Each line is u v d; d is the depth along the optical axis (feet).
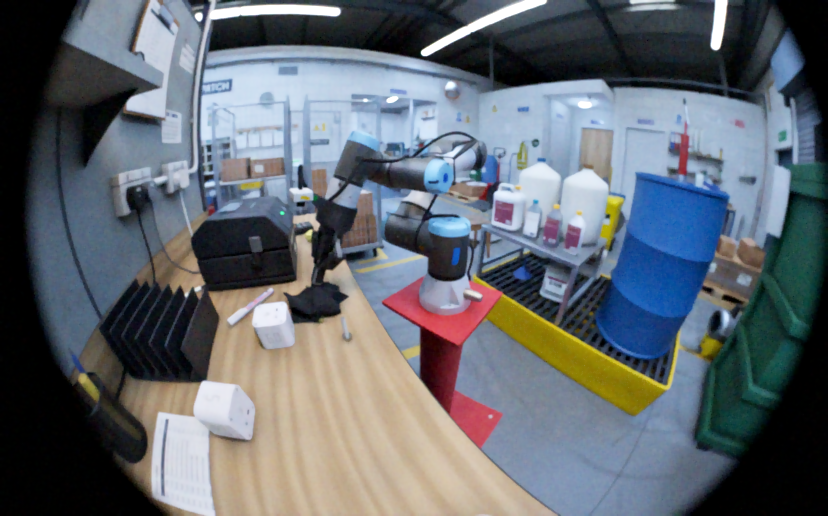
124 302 0.417
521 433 2.208
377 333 1.157
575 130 16.626
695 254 1.635
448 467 0.451
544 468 1.500
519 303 4.303
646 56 11.648
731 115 4.344
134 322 0.384
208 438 0.285
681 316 1.772
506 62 23.475
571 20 11.492
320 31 16.190
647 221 2.358
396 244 1.786
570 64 18.913
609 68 17.040
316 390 0.737
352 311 1.323
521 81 28.681
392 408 0.709
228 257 1.255
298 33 15.279
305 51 11.069
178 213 1.509
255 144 10.954
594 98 11.824
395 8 12.878
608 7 8.605
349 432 0.569
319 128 12.999
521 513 0.219
